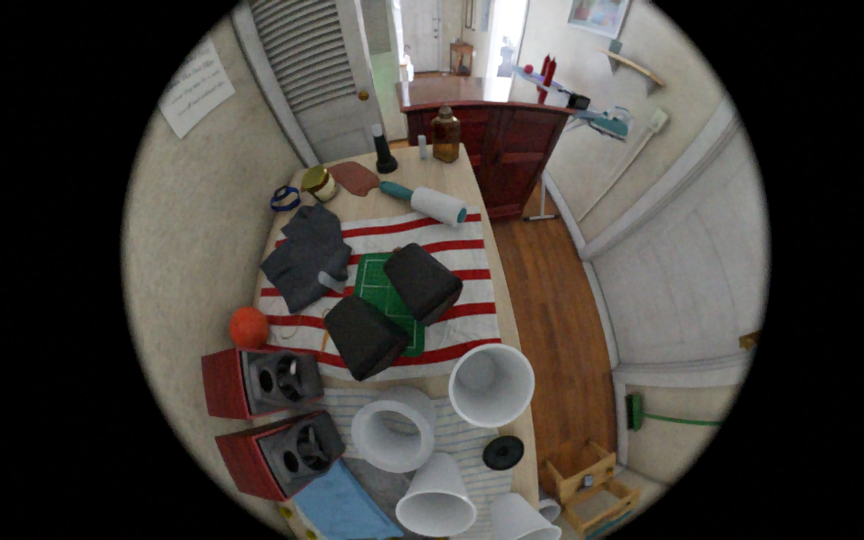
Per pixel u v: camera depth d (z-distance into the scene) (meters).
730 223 0.224
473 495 0.155
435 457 0.179
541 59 1.061
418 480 0.127
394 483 0.164
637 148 0.624
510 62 2.505
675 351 0.494
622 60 0.383
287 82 0.312
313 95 0.387
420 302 0.191
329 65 0.326
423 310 0.187
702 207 0.366
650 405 0.510
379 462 0.134
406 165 0.454
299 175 0.459
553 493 0.518
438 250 0.346
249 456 0.061
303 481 0.080
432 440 0.152
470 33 2.233
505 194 1.138
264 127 0.308
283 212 0.395
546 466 0.632
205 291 0.173
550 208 1.484
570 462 0.628
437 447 0.201
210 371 0.096
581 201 1.194
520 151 0.835
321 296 0.294
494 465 0.168
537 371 0.945
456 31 2.560
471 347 0.273
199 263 0.166
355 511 0.115
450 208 0.315
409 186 0.419
